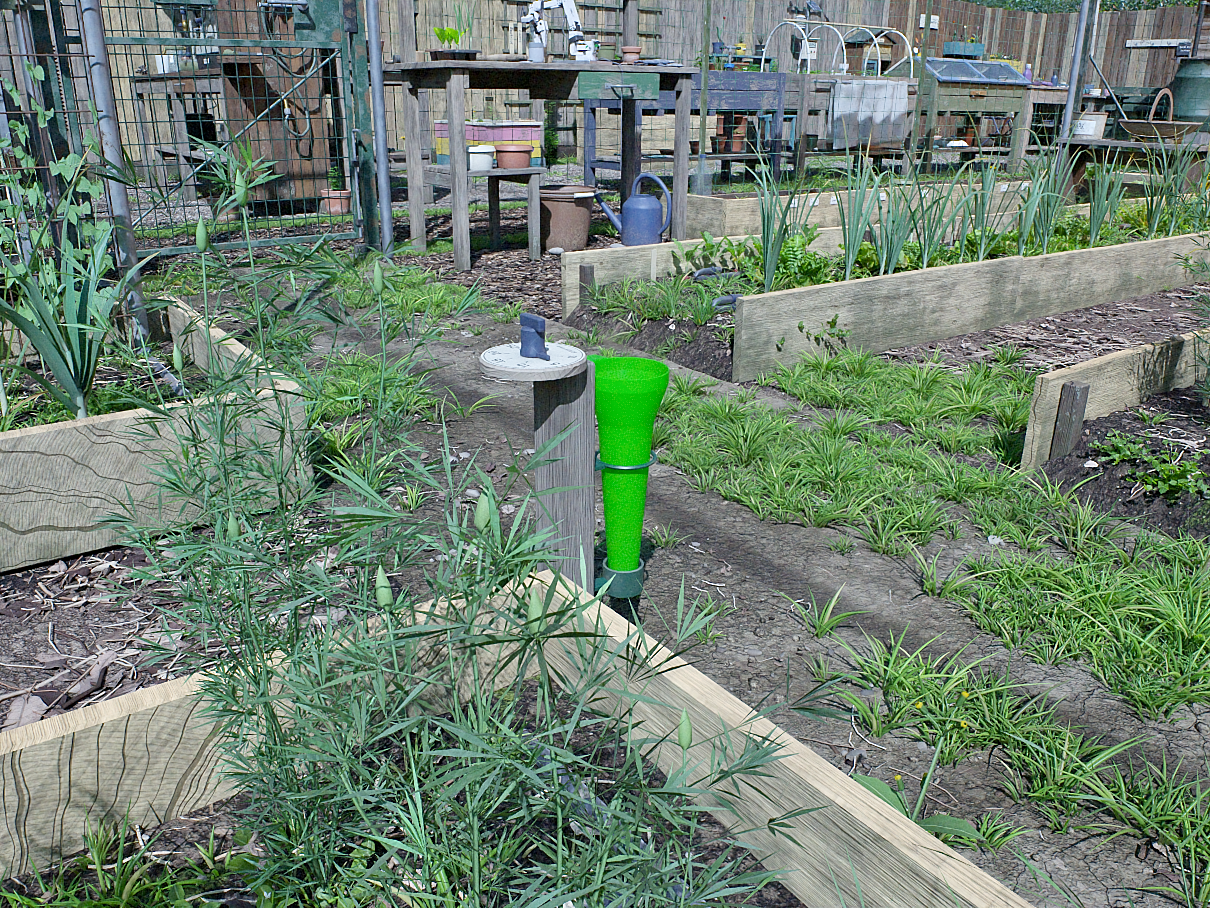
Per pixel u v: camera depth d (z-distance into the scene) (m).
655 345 2.480
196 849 0.707
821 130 11.237
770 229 2.358
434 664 0.856
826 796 0.637
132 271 1.522
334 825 0.605
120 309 2.078
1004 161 10.430
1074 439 1.644
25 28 2.917
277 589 1.299
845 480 1.610
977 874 0.566
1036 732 0.937
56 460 1.307
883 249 2.861
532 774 0.241
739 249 2.974
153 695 0.719
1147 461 1.494
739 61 10.202
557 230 4.015
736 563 1.392
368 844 0.684
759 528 1.499
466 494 1.610
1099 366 1.699
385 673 0.828
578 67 3.649
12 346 1.974
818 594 1.309
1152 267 3.312
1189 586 1.232
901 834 0.598
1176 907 0.786
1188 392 1.849
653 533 1.440
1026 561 1.395
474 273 3.542
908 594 1.303
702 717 0.737
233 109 4.781
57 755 0.678
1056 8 14.025
